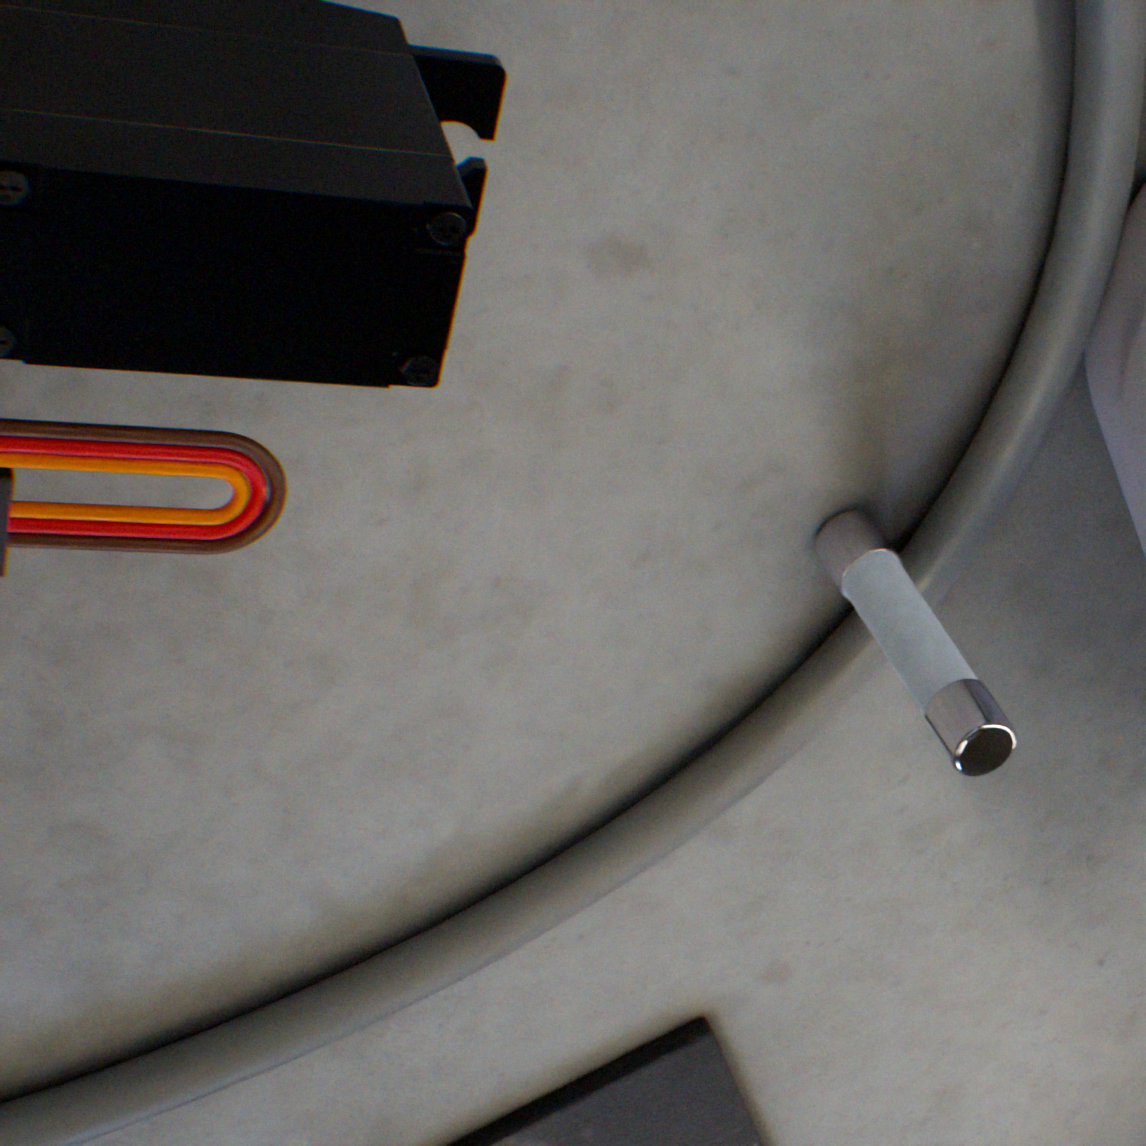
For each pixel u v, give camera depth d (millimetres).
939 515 259
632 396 236
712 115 220
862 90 226
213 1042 261
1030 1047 333
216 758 242
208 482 222
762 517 253
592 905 278
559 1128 296
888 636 248
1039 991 326
